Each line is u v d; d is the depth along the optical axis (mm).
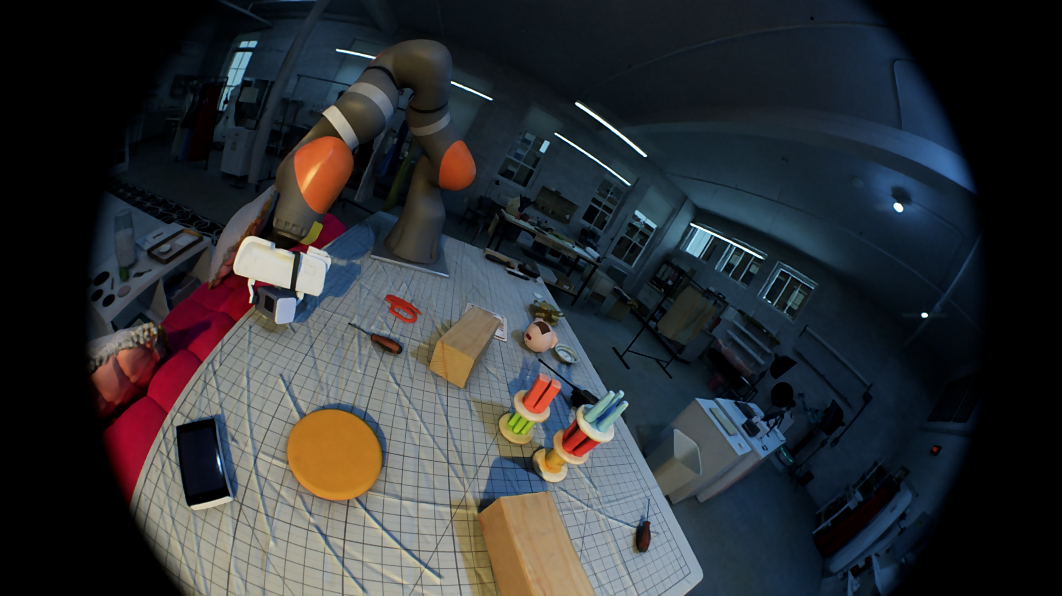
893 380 1716
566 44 2955
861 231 1847
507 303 1024
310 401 310
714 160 4161
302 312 432
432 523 273
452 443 413
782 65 1043
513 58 4144
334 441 271
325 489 210
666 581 290
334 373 382
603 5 1694
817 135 1275
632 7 1536
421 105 510
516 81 4861
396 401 421
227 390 204
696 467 1437
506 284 1192
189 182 1118
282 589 75
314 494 207
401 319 615
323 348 406
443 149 679
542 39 3030
